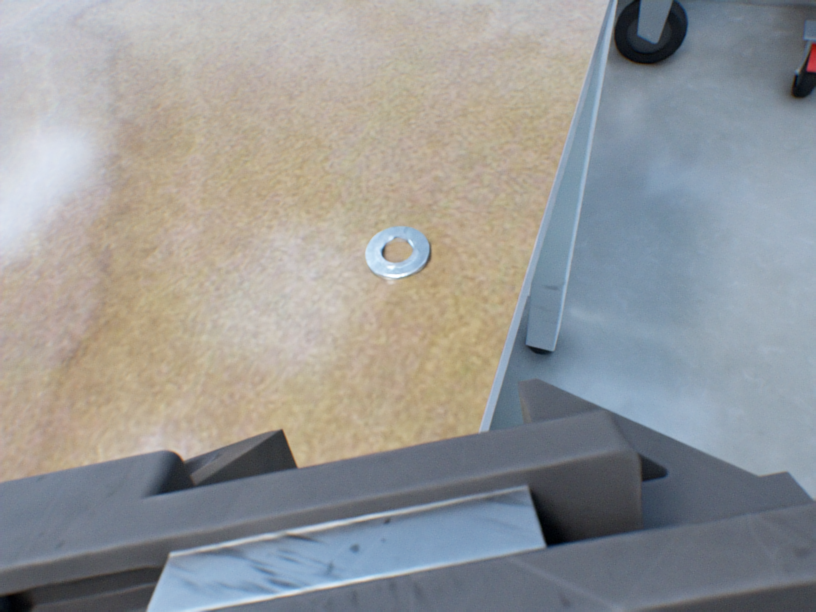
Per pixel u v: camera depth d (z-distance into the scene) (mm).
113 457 194
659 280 1072
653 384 964
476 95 271
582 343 1022
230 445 113
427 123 265
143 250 244
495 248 221
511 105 264
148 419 200
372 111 274
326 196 248
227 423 195
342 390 196
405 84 282
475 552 55
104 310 229
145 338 219
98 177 274
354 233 234
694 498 82
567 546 51
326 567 57
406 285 217
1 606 68
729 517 50
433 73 284
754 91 1307
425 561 56
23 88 324
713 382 953
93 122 298
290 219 243
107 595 70
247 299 223
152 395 205
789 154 1195
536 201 231
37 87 322
